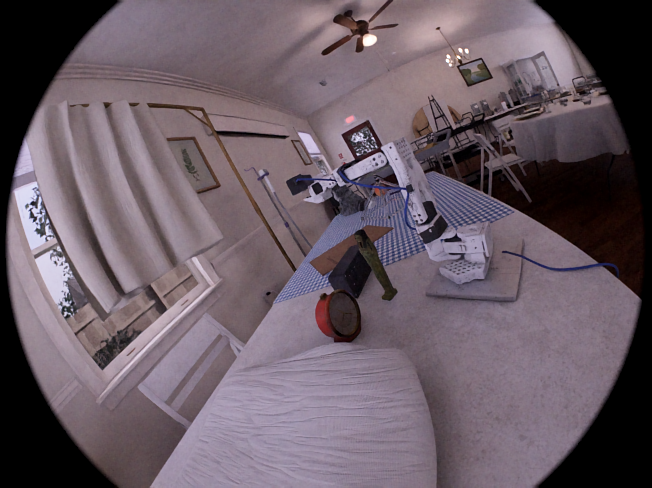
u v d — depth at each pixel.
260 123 3.017
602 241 0.669
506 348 0.187
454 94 4.640
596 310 0.123
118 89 1.069
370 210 1.187
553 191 1.406
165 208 0.980
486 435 0.120
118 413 0.593
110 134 0.721
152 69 1.342
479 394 0.163
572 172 1.381
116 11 0.492
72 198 0.549
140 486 0.414
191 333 0.739
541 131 1.091
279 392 0.225
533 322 0.186
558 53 2.647
